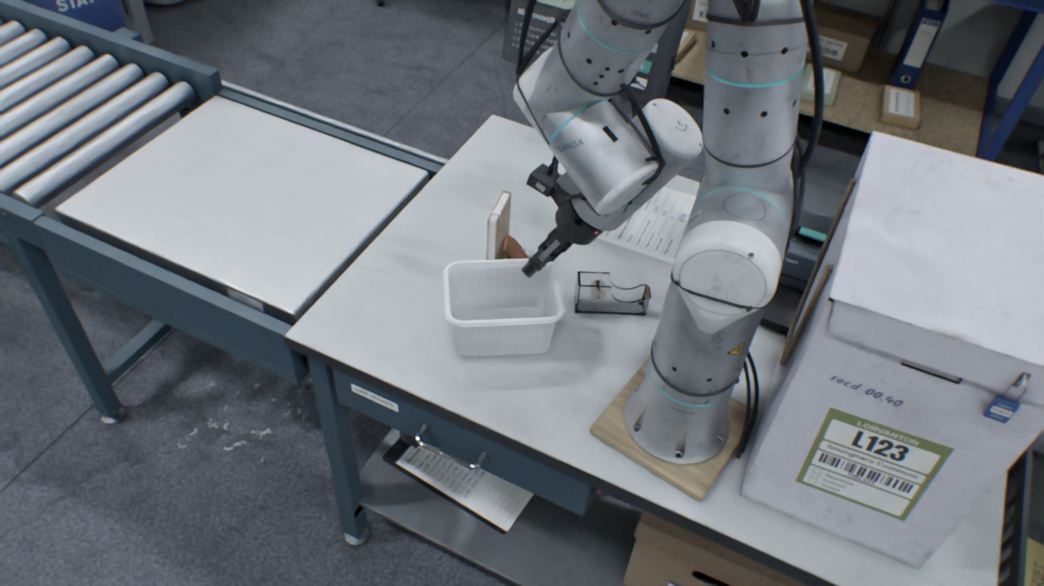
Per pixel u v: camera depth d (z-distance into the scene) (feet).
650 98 4.439
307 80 10.457
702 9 10.373
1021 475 5.158
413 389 4.243
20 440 6.642
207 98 6.142
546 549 5.604
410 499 5.822
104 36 6.268
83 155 5.460
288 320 4.635
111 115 5.827
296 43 11.068
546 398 4.240
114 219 5.033
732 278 3.072
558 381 4.319
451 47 11.172
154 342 6.862
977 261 3.051
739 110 2.916
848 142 10.024
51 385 7.027
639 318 4.656
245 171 5.409
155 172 5.361
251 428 6.813
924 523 3.464
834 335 3.014
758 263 2.991
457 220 5.169
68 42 6.491
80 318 7.558
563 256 4.982
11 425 6.736
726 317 3.215
